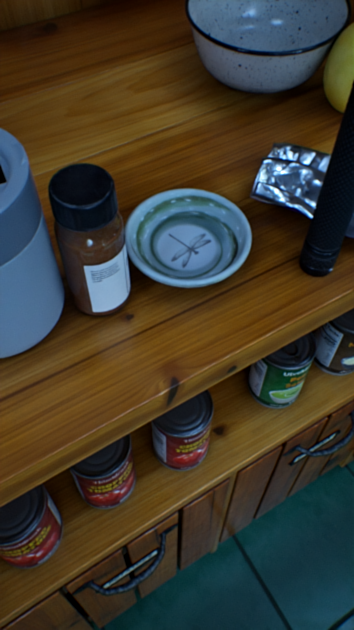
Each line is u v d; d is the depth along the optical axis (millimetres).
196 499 705
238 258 379
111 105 519
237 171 467
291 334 392
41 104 517
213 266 393
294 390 702
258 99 527
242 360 377
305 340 674
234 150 483
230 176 463
